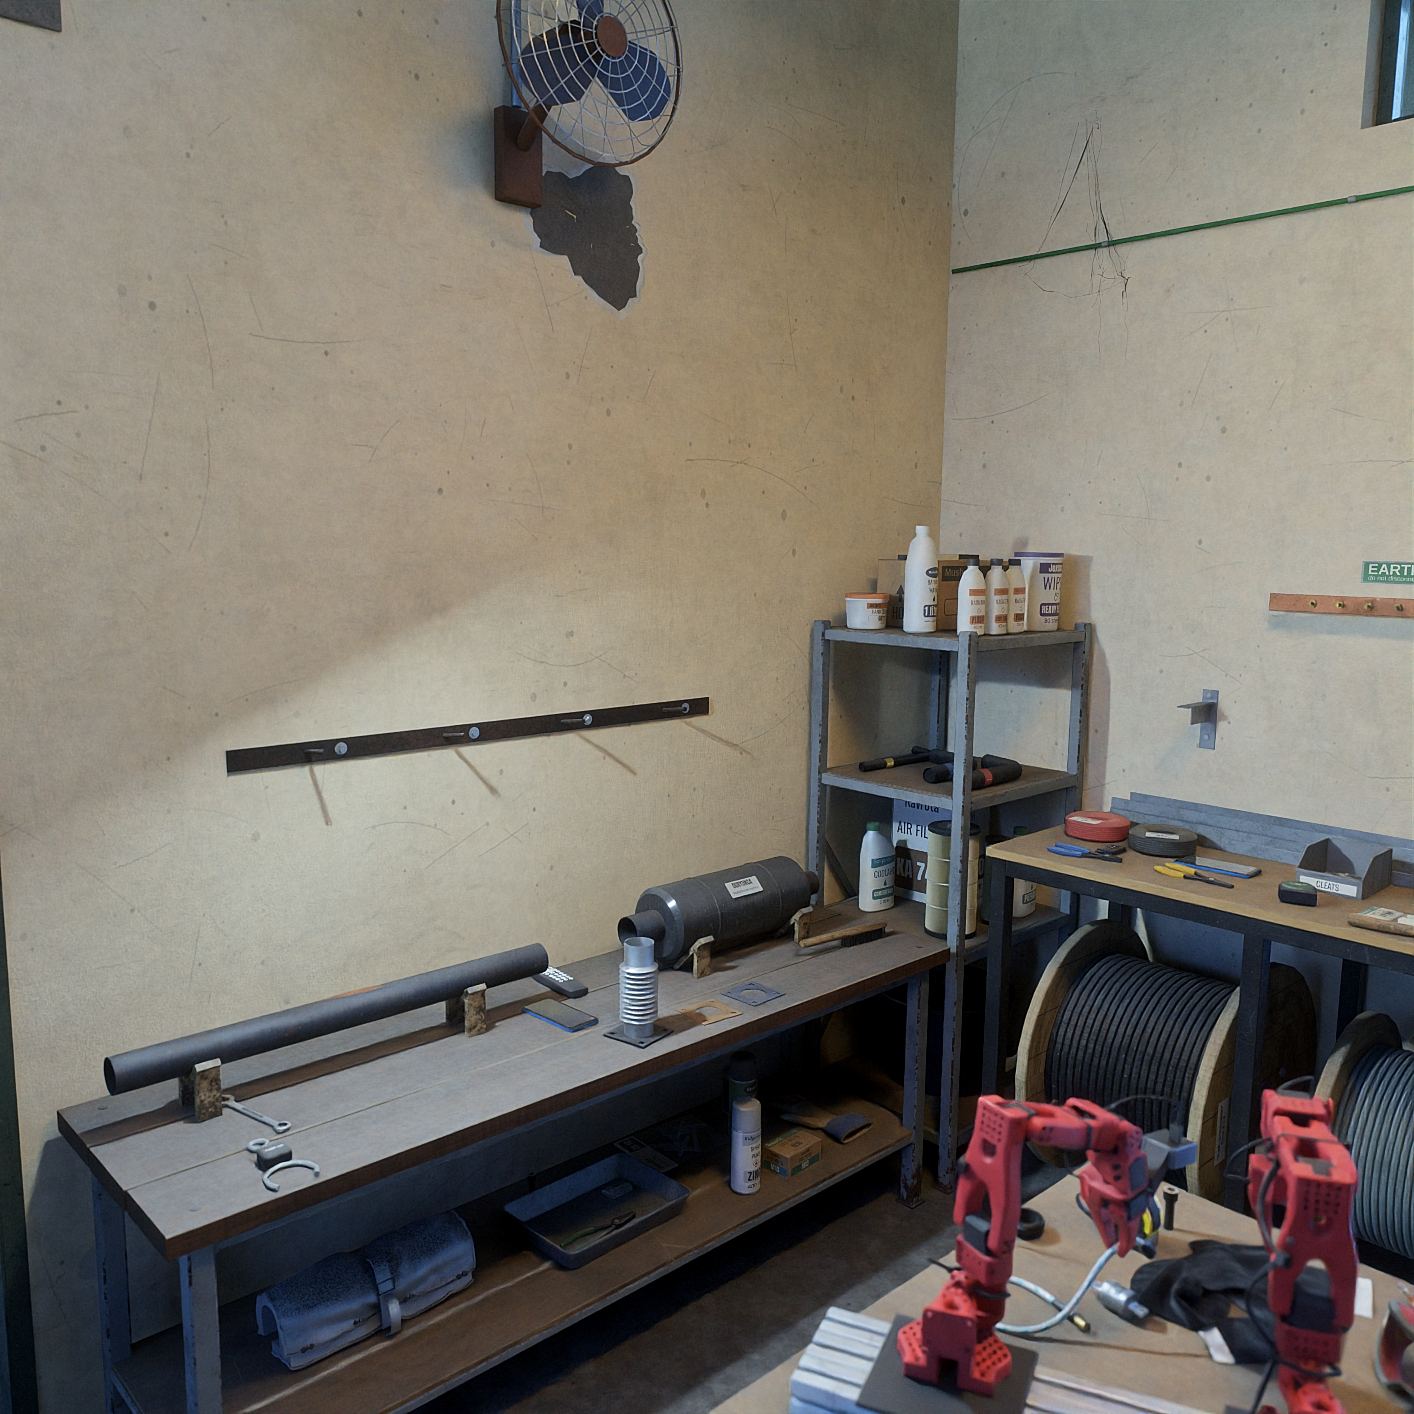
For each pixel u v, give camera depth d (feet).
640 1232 8.219
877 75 10.531
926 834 11.124
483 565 8.346
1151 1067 8.748
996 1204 3.939
